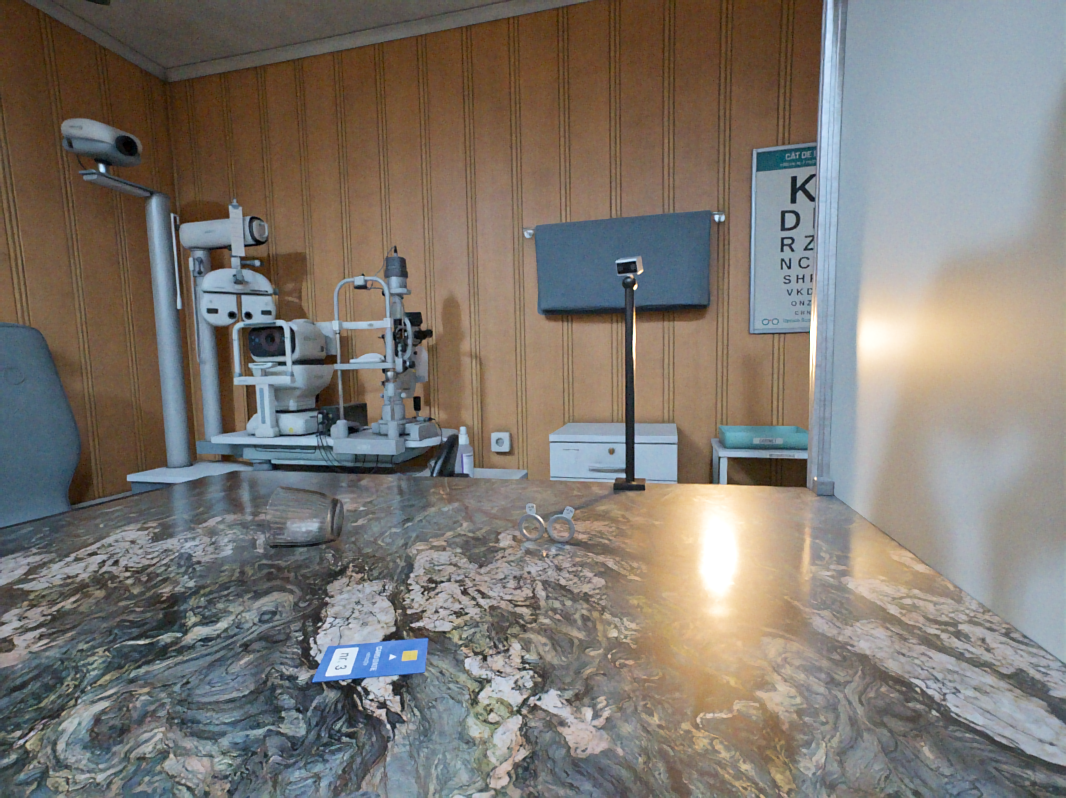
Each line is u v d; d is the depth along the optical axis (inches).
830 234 36.74
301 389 92.52
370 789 12.11
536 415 97.34
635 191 89.14
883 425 29.20
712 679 16.00
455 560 26.40
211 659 17.73
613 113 88.80
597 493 39.43
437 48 95.35
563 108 90.82
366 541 29.56
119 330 100.97
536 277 94.86
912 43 26.36
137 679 16.72
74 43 94.04
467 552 27.50
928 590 21.83
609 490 40.28
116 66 100.79
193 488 44.01
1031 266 17.94
